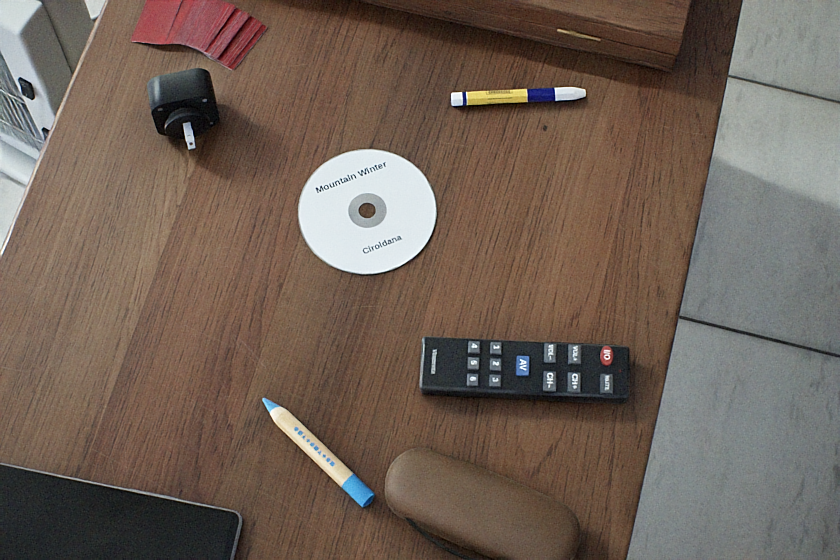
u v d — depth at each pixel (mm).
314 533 1139
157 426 1175
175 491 1153
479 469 1127
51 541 1129
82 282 1226
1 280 1228
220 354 1200
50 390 1188
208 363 1197
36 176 1267
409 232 1241
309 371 1193
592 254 1234
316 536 1139
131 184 1263
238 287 1224
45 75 1531
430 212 1249
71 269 1231
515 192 1258
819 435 1657
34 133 1693
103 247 1239
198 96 1233
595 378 1169
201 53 1316
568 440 1169
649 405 1180
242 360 1198
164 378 1192
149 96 1243
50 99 1568
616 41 1286
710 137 1279
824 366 1691
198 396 1185
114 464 1163
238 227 1246
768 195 1781
